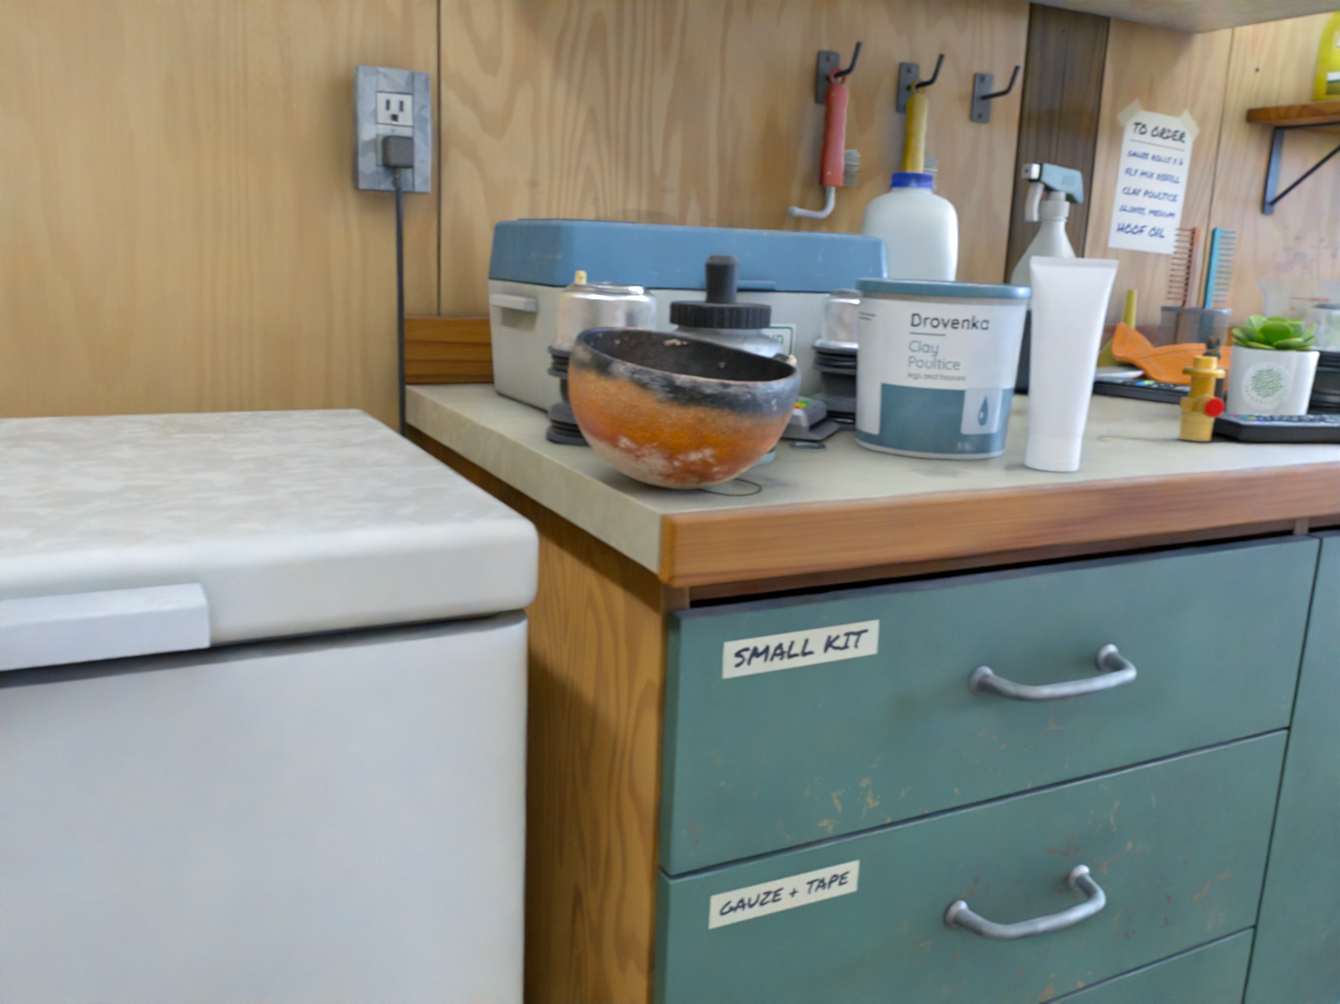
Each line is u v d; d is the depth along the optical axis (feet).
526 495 3.018
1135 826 3.088
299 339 3.721
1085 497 2.594
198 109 3.447
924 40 4.585
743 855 2.478
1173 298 5.136
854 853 2.628
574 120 3.991
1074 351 2.692
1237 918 3.410
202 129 3.463
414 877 2.235
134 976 2.021
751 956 2.549
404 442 2.964
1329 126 5.416
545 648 2.958
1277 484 2.908
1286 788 3.386
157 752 1.960
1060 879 2.988
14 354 3.357
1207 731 3.148
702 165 4.251
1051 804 2.909
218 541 1.959
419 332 3.837
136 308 3.482
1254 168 5.622
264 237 3.608
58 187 3.321
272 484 2.408
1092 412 3.891
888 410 2.871
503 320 3.559
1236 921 3.411
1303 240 5.903
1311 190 5.852
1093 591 2.816
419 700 2.163
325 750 2.098
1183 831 3.193
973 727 2.721
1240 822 3.313
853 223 4.609
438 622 2.231
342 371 3.805
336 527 2.077
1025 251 5.050
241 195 3.552
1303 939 3.609
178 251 3.503
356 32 3.606
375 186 3.583
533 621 3.028
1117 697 2.941
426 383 3.886
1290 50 5.569
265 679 2.020
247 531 2.023
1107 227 5.250
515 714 2.280
